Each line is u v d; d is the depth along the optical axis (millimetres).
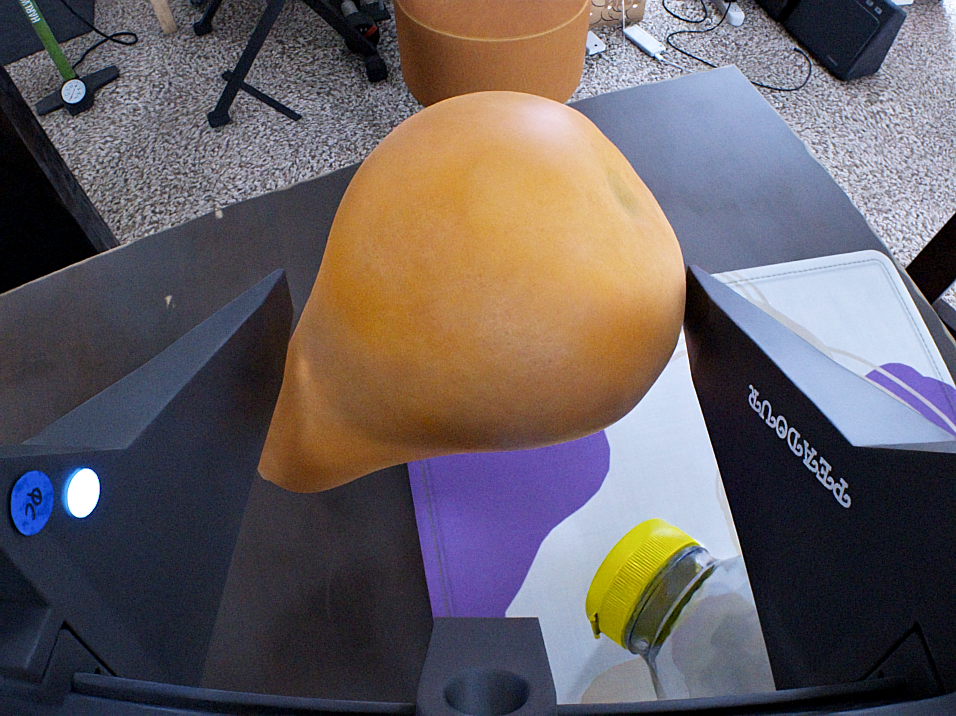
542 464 244
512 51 1148
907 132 1560
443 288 96
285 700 64
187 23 1865
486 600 222
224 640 221
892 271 277
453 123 102
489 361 97
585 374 100
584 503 236
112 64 1798
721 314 105
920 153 1524
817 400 81
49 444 78
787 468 88
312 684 214
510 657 52
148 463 82
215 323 106
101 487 73
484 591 224
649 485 238
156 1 1739
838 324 266
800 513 85
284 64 1732
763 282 276
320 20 1821
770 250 288
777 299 272
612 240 100
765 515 96
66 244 628
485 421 107
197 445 95
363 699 211
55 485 65
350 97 1651
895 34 1527
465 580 226
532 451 246
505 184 96
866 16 1520
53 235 614
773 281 276
